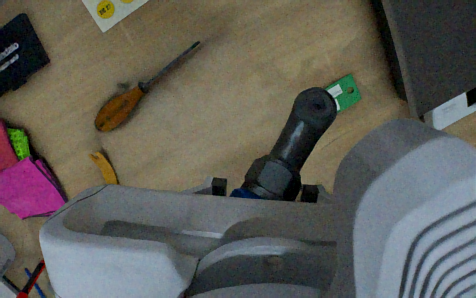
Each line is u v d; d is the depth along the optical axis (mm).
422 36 315
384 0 302
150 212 132
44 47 355
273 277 92
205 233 120
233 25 365
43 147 413
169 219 127
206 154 434
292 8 360
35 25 342
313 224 129
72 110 394
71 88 382
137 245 90
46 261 94
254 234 120
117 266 87
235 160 441
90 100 391
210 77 391
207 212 135
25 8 332
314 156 447
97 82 382
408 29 312
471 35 316
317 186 194
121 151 424
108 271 88
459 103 384
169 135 419
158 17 355
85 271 89
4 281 519
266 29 370
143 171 439
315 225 128
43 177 411
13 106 383
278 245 90
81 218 115
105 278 89
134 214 129
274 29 370
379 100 417
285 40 377
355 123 430
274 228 125
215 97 402
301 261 89
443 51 324
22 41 335
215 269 93
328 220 132
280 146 203
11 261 480
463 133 451
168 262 87
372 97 415
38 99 383
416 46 320
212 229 122
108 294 91
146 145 423
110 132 411
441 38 317
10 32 328
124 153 426
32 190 407
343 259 52
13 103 382
